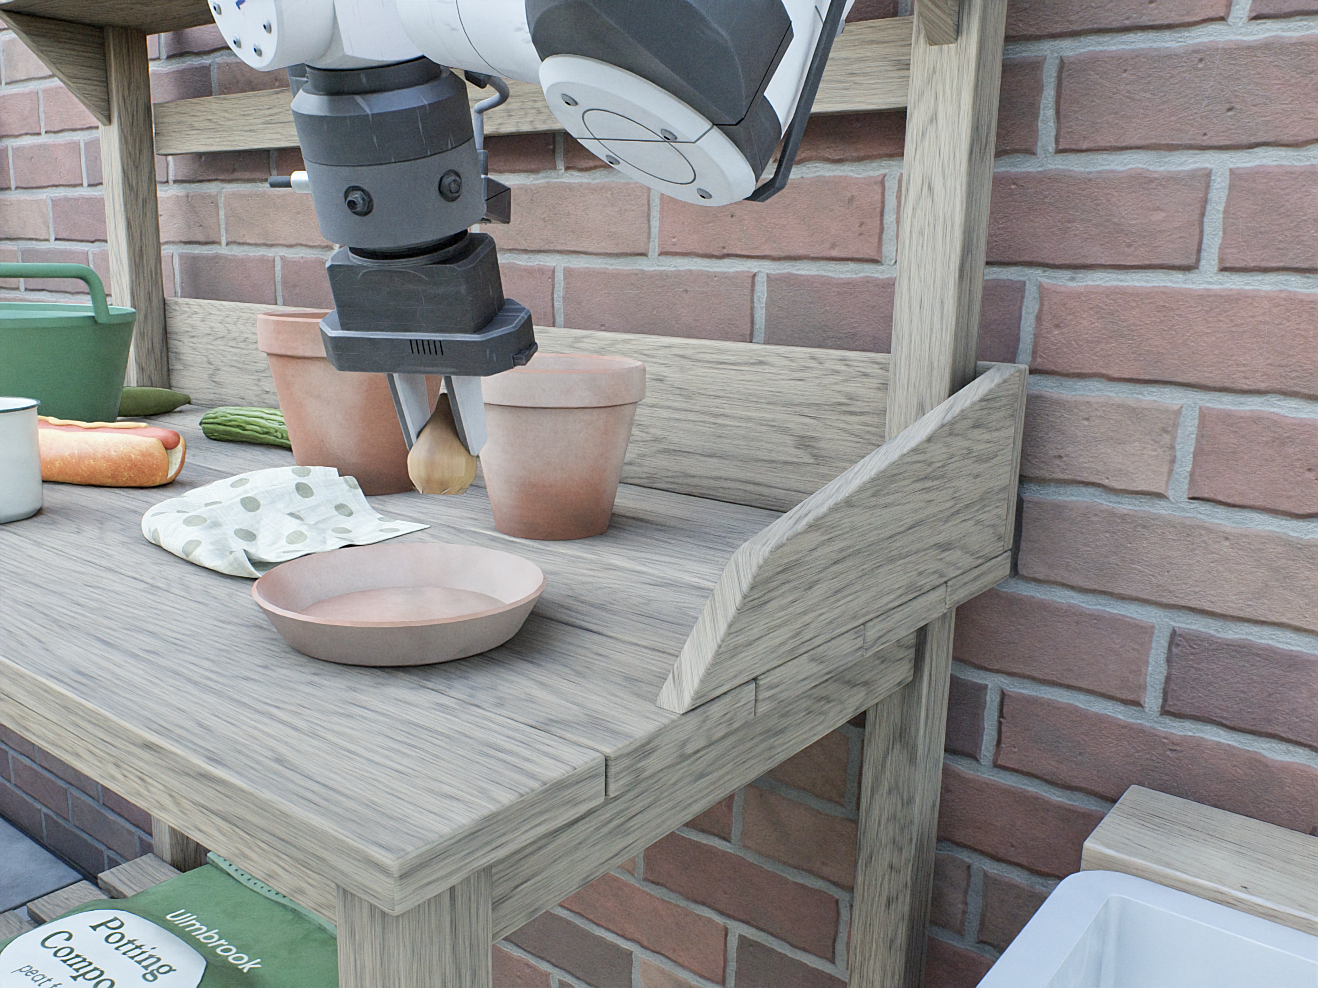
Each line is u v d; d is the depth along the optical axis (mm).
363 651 526
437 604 614
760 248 917
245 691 503
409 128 540
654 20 297
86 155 1554
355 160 544
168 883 1388
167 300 1393
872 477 601
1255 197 695
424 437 657
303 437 897
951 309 728
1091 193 753
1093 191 752
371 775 426
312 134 546
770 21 310
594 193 1014
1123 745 796
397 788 416
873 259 857
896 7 816
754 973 1038
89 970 1140
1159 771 784
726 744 598
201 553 686
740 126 321
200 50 1352
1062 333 779
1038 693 829
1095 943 658
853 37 789
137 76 1329
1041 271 781
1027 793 846
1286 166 682
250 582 667
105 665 529
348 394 871
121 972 1142
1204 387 729
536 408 744
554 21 316
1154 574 766
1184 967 654
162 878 1479
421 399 669
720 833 1037
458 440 659
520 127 993
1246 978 633
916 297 742
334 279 604
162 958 1167
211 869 1424
